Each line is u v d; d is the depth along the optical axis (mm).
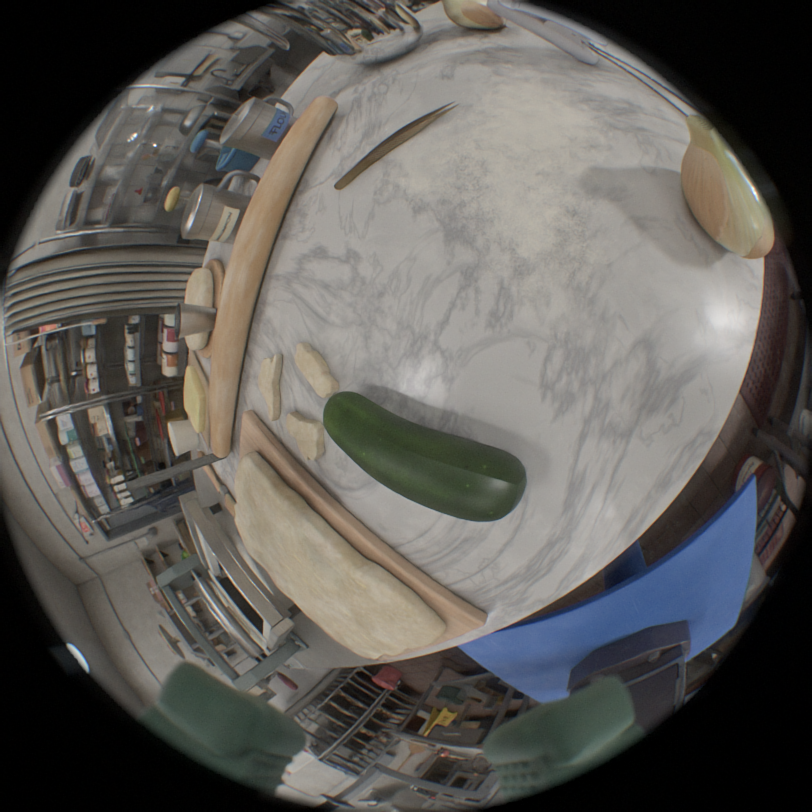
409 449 141
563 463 139
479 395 160
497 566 172
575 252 112
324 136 177
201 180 990
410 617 182
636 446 112
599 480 128
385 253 173
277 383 257
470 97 104
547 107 79
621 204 86
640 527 112
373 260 179
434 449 138
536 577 157
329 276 202
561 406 135
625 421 115
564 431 136
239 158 213
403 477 139
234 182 277
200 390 378
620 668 110
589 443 129
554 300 126
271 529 269
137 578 1671
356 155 166
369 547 216
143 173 556
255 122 130
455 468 129
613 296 107
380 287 181
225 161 202
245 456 269
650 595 138
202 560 522
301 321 227
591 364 122
